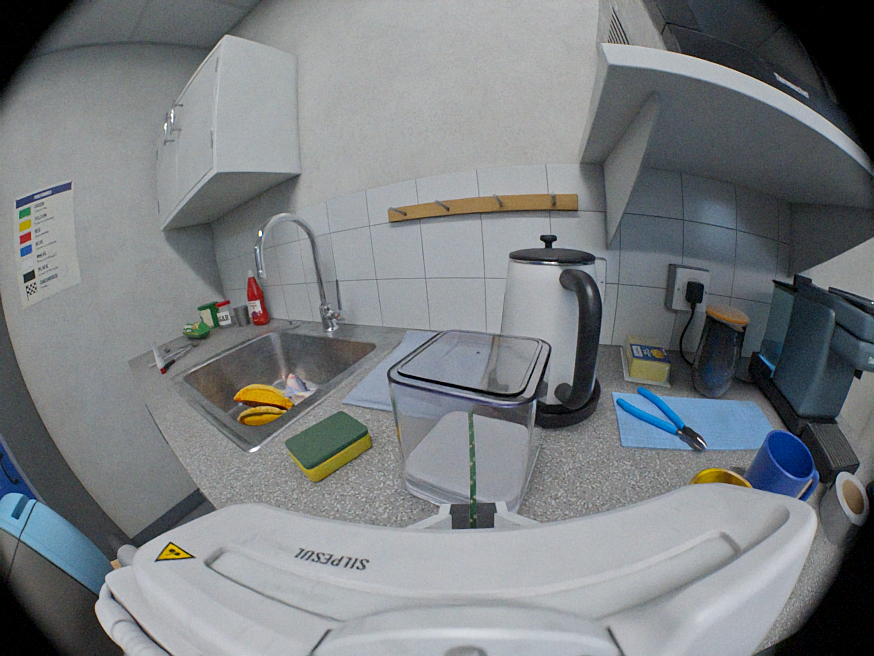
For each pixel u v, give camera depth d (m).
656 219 0.390
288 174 0.709
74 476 0.423
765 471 0.086
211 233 1.121
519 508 0.226
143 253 0.809
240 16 0.521
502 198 0.517
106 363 0.682
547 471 0.264
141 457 0.798
